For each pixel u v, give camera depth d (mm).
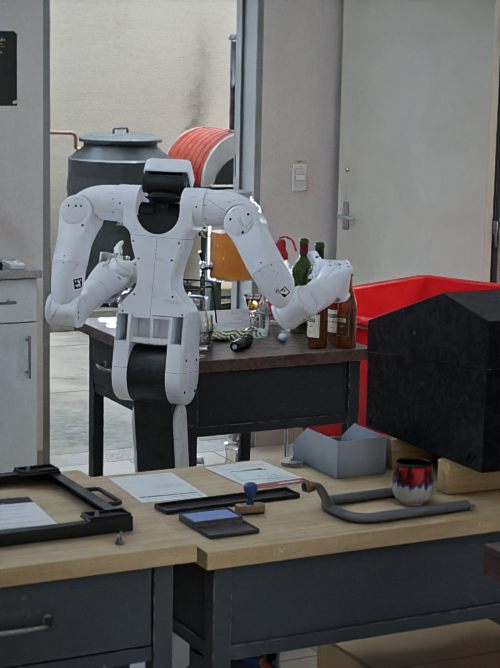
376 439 3814
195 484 3716
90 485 3613
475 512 3543
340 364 5267
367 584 3461
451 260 7021
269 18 7386
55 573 3096
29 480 3631
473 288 6659
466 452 3627
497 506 3592
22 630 3080
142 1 11171
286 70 7463
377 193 7360
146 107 11305
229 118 10980
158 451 4669
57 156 11080
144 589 3231
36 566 3077
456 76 6905
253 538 3328
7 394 6709
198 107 11475
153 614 3249
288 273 4461
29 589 3123
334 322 5307
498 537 3593
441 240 7059
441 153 7015
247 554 3273
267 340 5360
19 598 3117
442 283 6749
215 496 3592
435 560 3529
